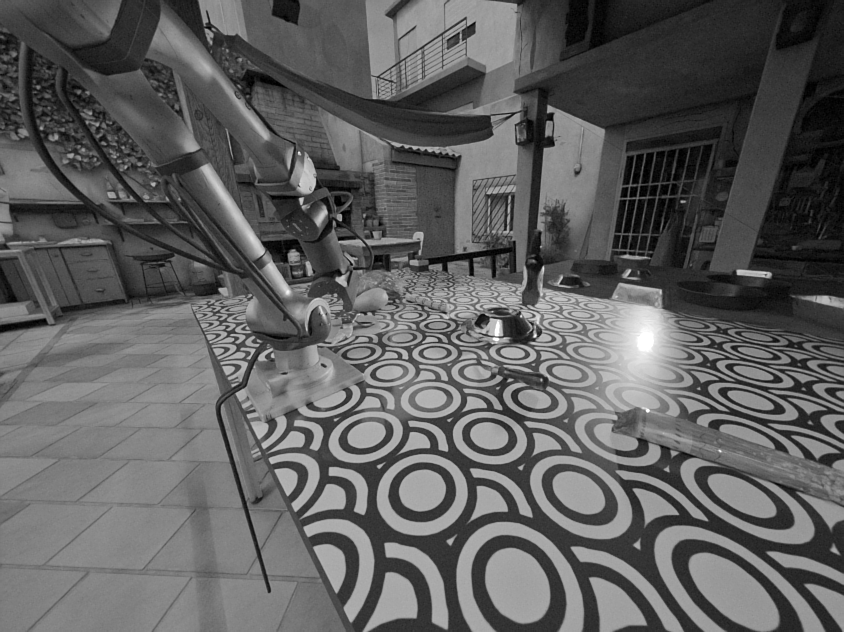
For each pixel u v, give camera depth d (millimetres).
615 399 443
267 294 325
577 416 407
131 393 2029
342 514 279
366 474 321
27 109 234
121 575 992
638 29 2212
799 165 2866
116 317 3623
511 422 398
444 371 530
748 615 206
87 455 1502
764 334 665
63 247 3722
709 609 209
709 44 2068
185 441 1581
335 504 289
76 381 2195
